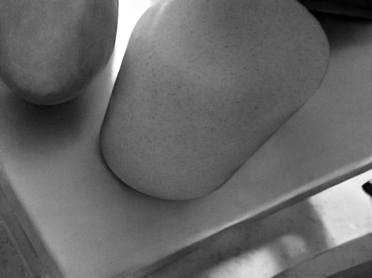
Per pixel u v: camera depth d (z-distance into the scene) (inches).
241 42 6.85
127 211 8.96
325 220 34.28
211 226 8.77
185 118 6.76
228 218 8.85
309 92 6.62
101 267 8.38
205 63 6.67
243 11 7.16
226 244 33.42
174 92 6.64
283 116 6.70
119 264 8.40
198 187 8.50
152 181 8.57
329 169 9.35
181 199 8.96
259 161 9.48
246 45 6.81
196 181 8.25
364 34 11.10
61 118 10.19
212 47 6.82
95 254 8.51
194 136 7.02
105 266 8.39
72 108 10.33
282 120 6.85
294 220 34.31
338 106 10.12
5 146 9.83
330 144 9.64
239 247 33.29
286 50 6.73
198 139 7.06
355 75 10.52
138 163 8.37
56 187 9.27
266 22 7.02
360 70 10.58
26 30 7.98
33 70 8.40
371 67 10.61
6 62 8.63
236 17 7.11
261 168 9.40
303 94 6.56
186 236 8.67
